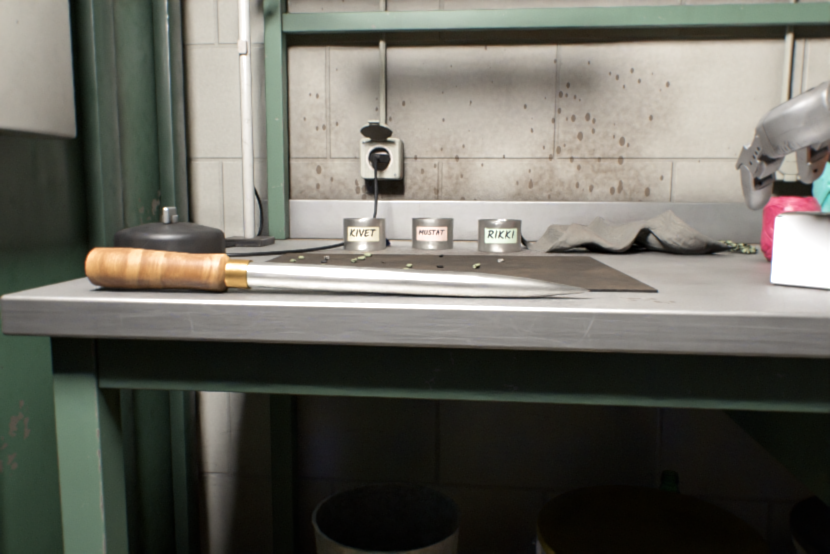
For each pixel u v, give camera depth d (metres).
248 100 1.038
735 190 1.154
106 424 0.601
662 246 0.961
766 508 1.219
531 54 1.158
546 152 1.176
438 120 1.187
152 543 1.084
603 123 1.161
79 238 0.871
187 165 1.241
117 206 0.914
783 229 0.627
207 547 1.337
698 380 0.535
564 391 0.547
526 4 1.148
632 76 1.146
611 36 1.141
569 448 1.240
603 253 0.958
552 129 1.170
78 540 0.604
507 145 1.181
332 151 1.212
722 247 0.935
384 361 0.558
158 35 1.055
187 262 0.565
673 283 0.648
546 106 1.166
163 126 1.073
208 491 1.321
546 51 1.155
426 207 1.183
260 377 0.570
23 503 0.772
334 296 0.558
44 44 0.686
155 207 1.074
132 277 0.567
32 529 0.789
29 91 0.664
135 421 1.023
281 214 1.175
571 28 1.107
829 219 0.599
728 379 0.533
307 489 1.300
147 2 1.037
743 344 0.501
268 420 1.290
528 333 0.515
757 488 1.216
